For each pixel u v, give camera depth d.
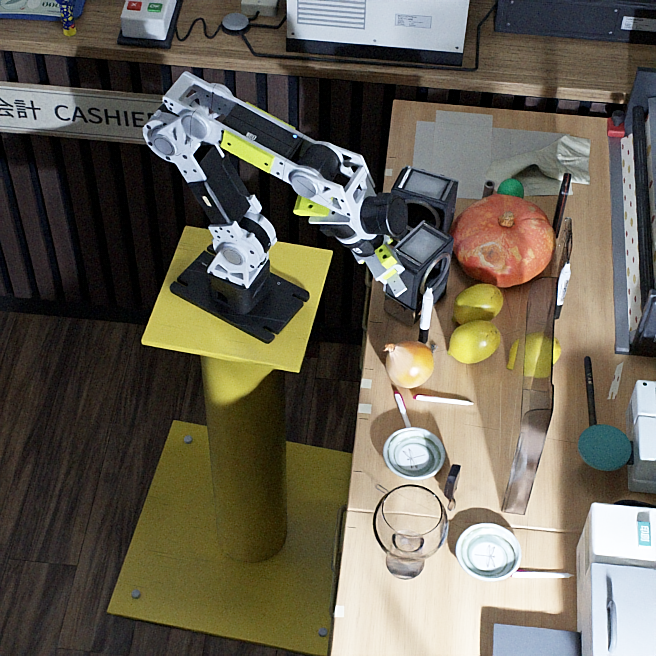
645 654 1.714
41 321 3.304
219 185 2.069
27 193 2.940
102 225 3.023
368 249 2.040
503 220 2.244
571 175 2.292
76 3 2.663
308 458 3.057
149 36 2.575
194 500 2.981
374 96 2.613
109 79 2.670
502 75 2.563
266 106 2.684
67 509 2.973
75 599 2.837
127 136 2.763
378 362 2.188
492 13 2.679
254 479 2.617
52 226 3.019
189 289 2.271
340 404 3.169
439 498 2.029
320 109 2.676
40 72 2.675
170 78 2.652
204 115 1.933
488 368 2.185
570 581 1.947
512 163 2.450
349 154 1.952
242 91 2.638
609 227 2.389
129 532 2.941
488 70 2.571
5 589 2.848
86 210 2.964
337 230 1.994
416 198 2.226
